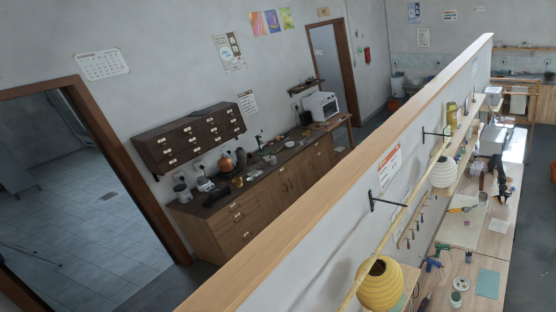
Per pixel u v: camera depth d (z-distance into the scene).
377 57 6.629
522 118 6.093
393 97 7.056
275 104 4.186
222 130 3.284
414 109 1.759
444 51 6.616
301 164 3.997
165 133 2.775
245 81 3.710
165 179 3.026
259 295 0.822
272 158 3.604
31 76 2.140
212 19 3.246
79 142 6.117
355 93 5.985
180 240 3.229
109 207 4.383
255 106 3.884
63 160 5.773
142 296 3.047
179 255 3.278
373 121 6.578
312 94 4.781
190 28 3.056
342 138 5.932
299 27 4.409
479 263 2.217
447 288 2.053
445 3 6.136
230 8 3.414
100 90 2.488
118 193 4.679
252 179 3.343
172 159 2.859
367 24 6.083
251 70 3.767
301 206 1.036
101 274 3.321
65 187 4.925
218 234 3.016
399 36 6.832
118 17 2.532
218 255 3.188
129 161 2.723
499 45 6.009
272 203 3.619
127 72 2.635
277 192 3.670
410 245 1.960
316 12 4.694
